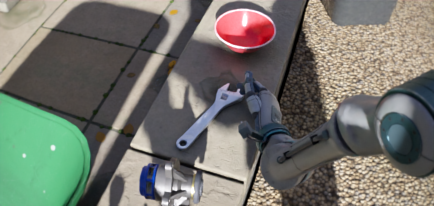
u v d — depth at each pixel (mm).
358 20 1755
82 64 1747
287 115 1447
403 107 326
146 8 2013
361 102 425
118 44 1836
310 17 1825
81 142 797
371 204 1207
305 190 1248
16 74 1707
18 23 1959
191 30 1899
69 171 802
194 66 960
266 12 1102
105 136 1494
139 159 790
